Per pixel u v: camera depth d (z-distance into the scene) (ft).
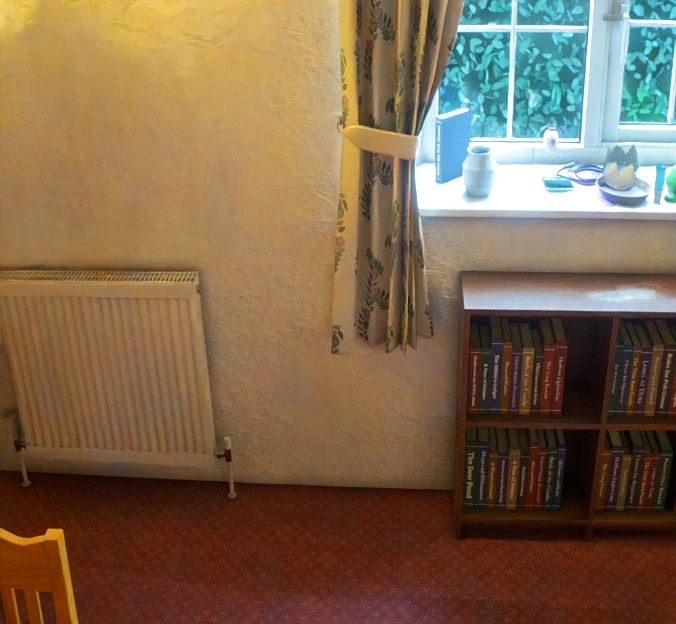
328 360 8.881
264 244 8.414
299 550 8.690
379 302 8.368
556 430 8.538
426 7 6.927
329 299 8.594
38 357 8.775
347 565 8.490
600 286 7.937
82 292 8.405
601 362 8.042
